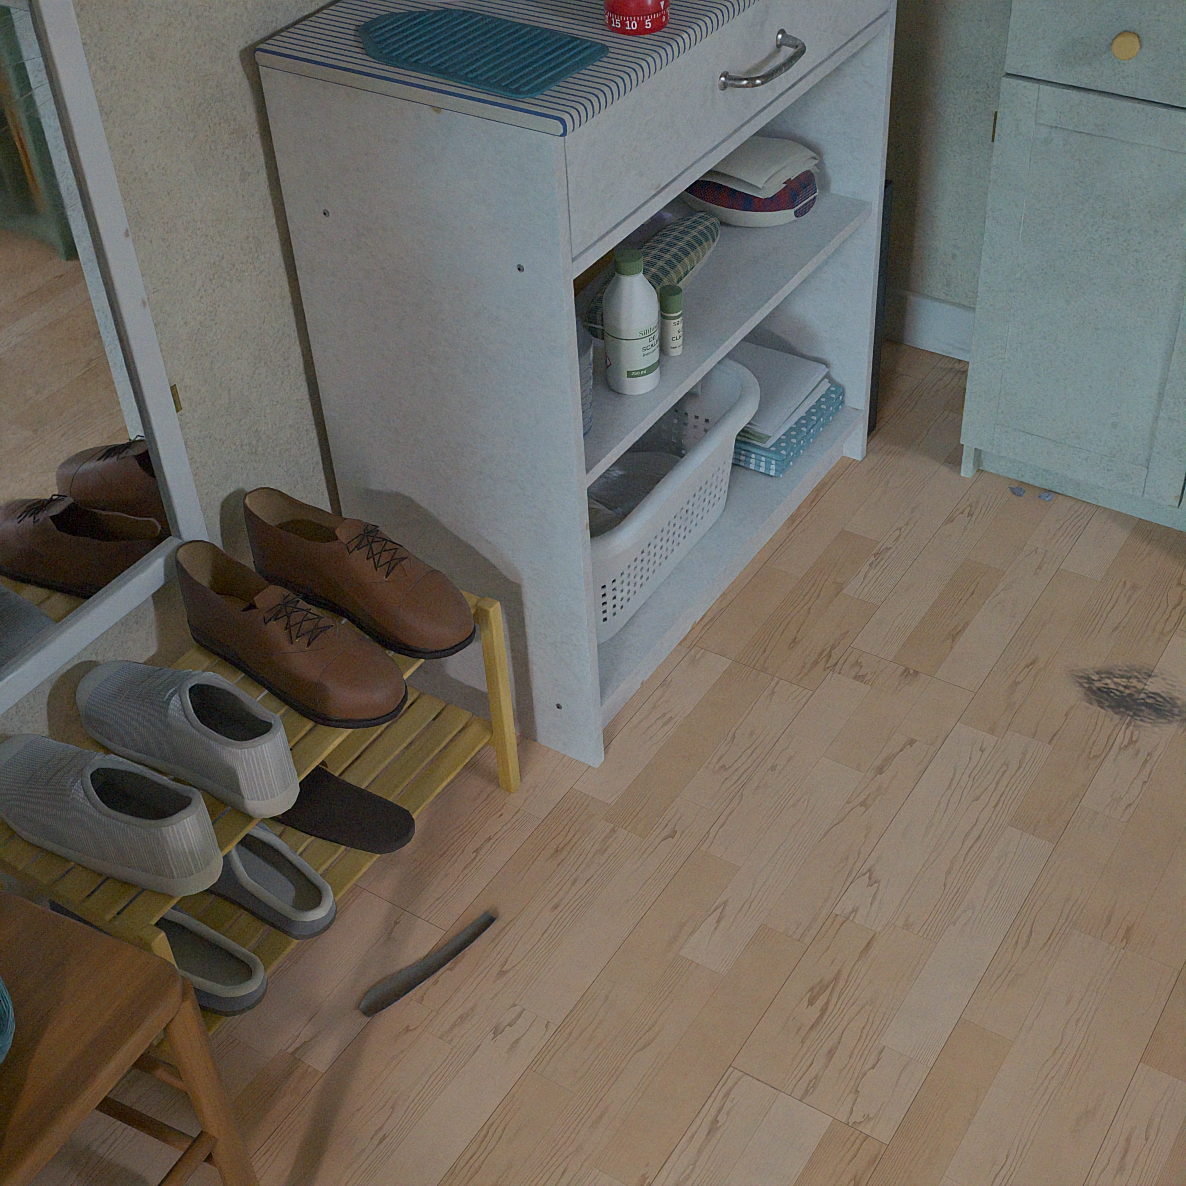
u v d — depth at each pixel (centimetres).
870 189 221.9
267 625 169.5
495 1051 173.9
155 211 163.3
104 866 154.7
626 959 182.1
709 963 181.1
